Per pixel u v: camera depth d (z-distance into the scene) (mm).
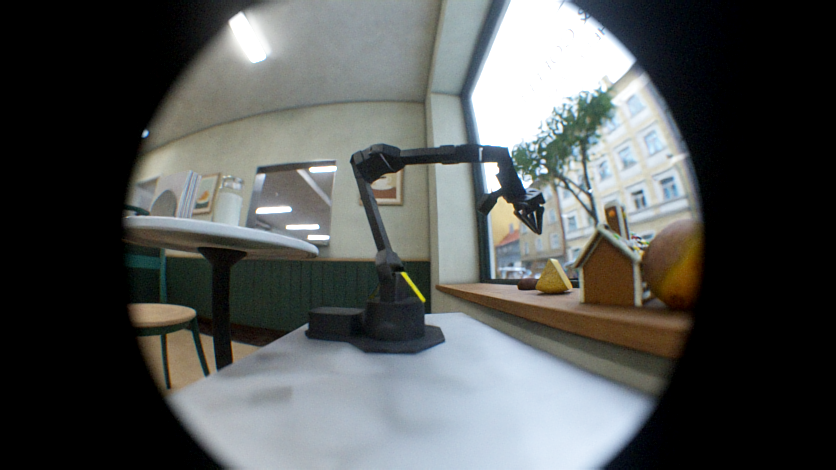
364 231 1802
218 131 1849
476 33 1011
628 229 238
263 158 1836
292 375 198
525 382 183
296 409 136
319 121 1954
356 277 1722
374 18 1054
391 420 138
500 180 402
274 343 295
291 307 1628
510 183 402
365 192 448
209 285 1562
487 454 93
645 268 164
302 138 1905
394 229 1826
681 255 109
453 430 123
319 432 113
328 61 1429
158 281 1439
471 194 1516
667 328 98
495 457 89
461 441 110
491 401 159
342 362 257
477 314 685
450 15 888
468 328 449
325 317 368
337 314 369
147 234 279
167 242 399
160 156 1715
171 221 195
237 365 189
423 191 1906
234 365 186
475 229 1474
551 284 450
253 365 200
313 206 5109
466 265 1426
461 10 840
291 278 1668
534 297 428
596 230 252
